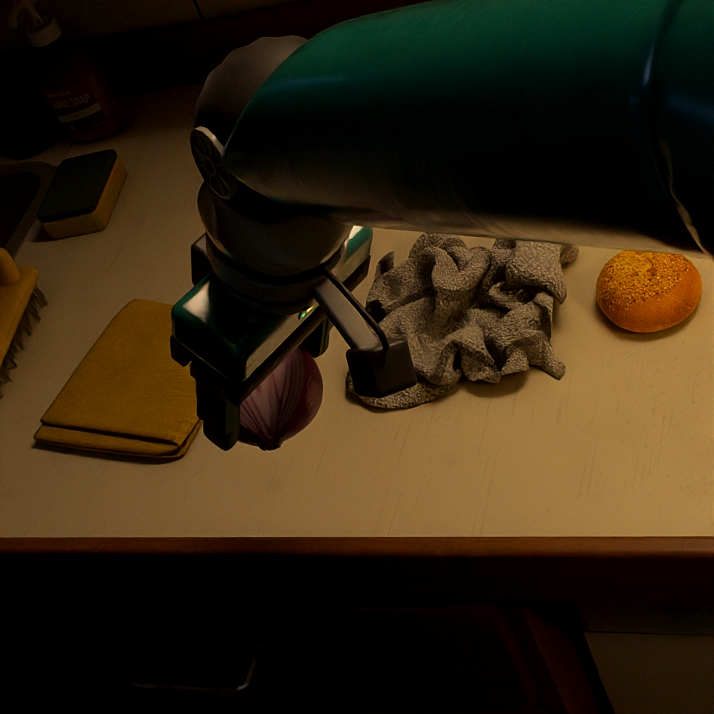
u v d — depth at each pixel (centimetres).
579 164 30.2
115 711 105.9
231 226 53.4
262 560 81.0
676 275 84.6
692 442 78.1
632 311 84.7
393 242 102.7
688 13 26.2
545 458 81.2
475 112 33.4
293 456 89.1
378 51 38.7
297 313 60.8
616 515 76.2
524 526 77.9
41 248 120.6
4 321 107.3
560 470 80.1
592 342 87.1
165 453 92.5
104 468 95.0
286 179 45.3
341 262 58.5
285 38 51.2
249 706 98.9
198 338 59.2
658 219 29.1
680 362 83.1
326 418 90.7
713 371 81.6
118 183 122.6
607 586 74.0
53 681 104.0
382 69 38.0
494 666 84.4
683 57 26.1
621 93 28.2
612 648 92.3
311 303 59.6
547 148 31.1
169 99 133.3
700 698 94.9
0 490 97.3
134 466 94.0
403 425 87.6
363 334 57.3
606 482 78.2
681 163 26.6
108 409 97.8
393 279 94.5
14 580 91.6
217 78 50.3
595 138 29.3
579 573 73.6
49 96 128.3
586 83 29.3
